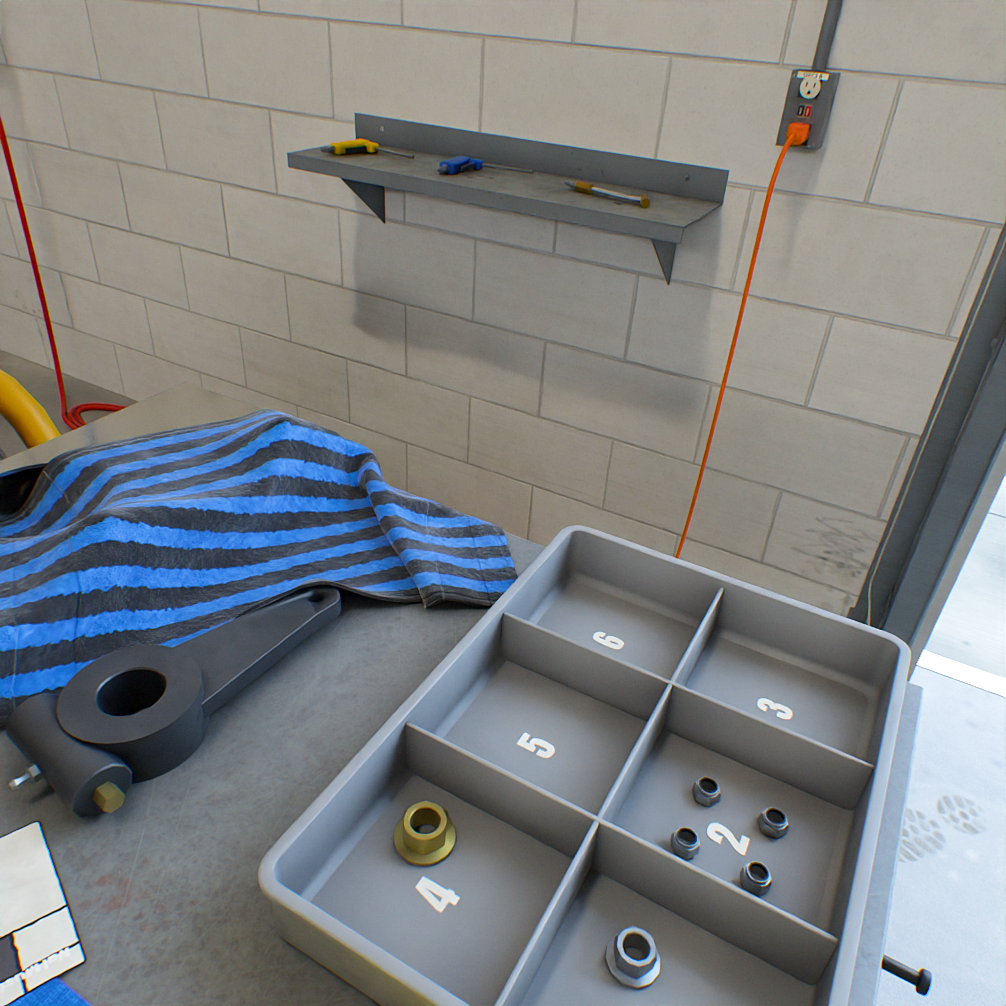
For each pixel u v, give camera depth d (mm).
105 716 468
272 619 561
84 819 452
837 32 1360
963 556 1649
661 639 600
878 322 1532
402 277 2031
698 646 561
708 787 486
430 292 2010
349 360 2251
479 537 696
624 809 474
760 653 593
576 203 1498
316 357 2309
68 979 381
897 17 1312
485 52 1668
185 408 767
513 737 514
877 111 1382
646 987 390
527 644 554
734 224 1579
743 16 1415
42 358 3015
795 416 1694
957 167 1363
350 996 382
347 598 623
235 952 396
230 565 637
